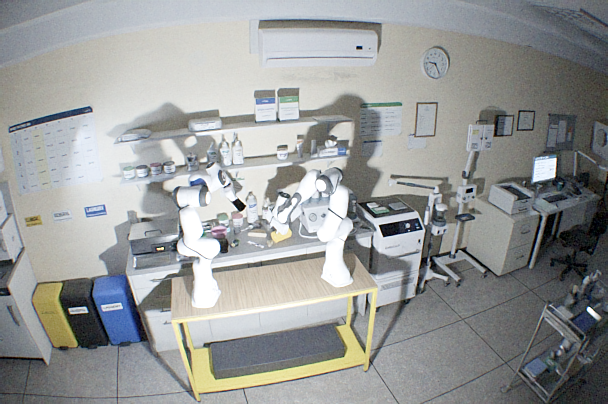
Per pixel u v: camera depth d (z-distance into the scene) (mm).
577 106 4157
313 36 2590
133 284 2505
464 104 3491
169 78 2563
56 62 2177
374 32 2751
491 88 3530
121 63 2390
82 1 1564
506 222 3575
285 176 3176
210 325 2840
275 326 3136
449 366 2703
